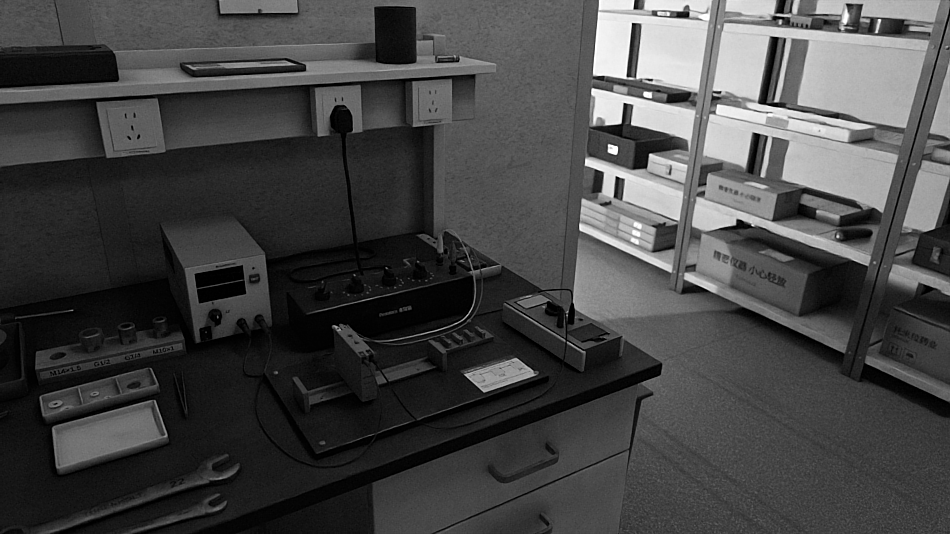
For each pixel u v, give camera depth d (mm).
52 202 1260
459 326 1220
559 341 1135
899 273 2483
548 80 1750
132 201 1331
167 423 965
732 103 3081
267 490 845
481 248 1824
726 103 3060
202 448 916
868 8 2819
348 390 1026
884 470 2211
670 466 2208
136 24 1233
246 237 1215
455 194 1721
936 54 2245
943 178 2703
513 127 1743
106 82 1055
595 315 3172
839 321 2903
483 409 1011
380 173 1591
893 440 2357
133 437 930
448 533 1062
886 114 2838
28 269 1277
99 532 778
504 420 989
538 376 1074
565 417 1114
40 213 1256
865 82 2885
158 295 1336
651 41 3820
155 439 910
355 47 1385
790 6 3099
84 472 868
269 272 1447
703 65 3024
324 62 1331
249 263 1141
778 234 3373
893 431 2404
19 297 1285
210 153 1377
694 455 2261
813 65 3061
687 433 2369
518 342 1196
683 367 2767
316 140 1483
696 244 3700
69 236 1294
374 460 901
